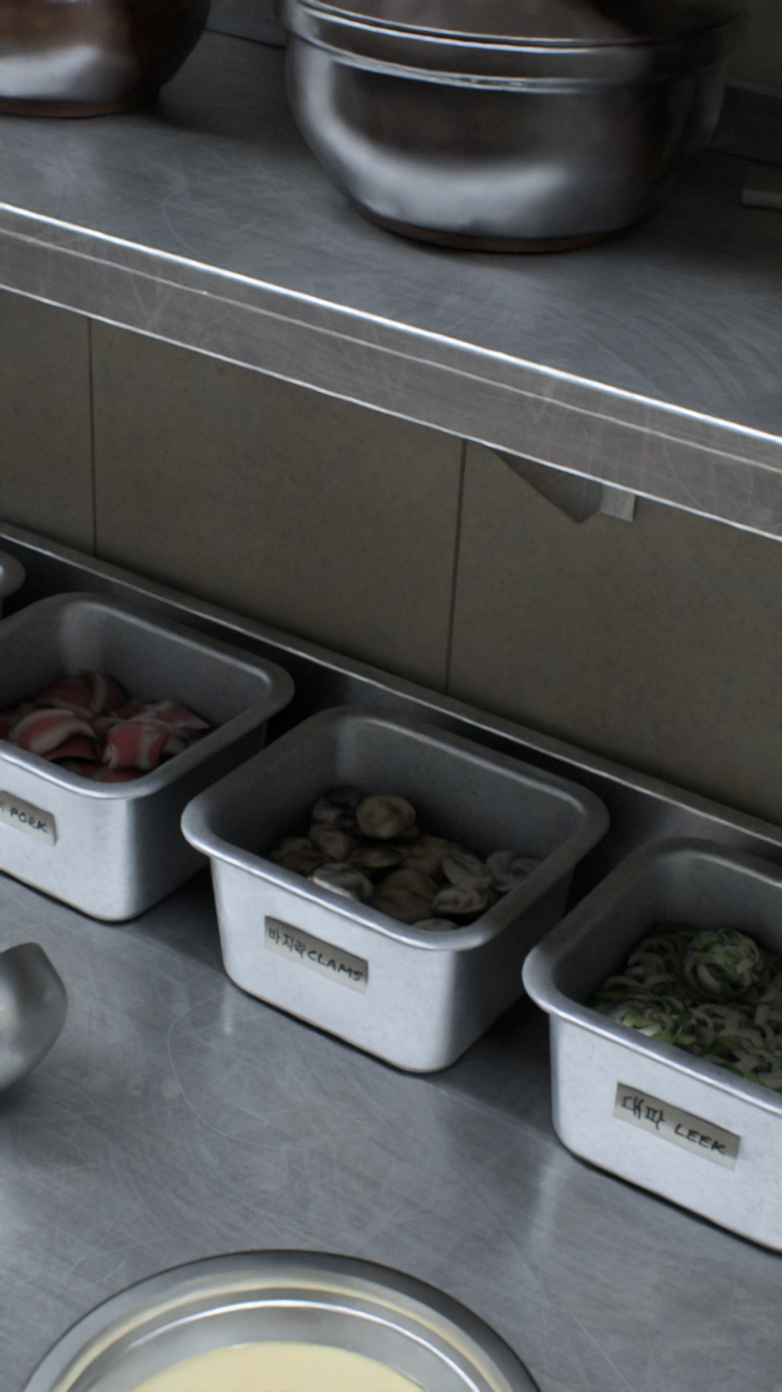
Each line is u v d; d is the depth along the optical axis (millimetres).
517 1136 1004
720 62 788
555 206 776
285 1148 990
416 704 1144
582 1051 947
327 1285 836
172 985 1086
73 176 857
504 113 748
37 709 1162
